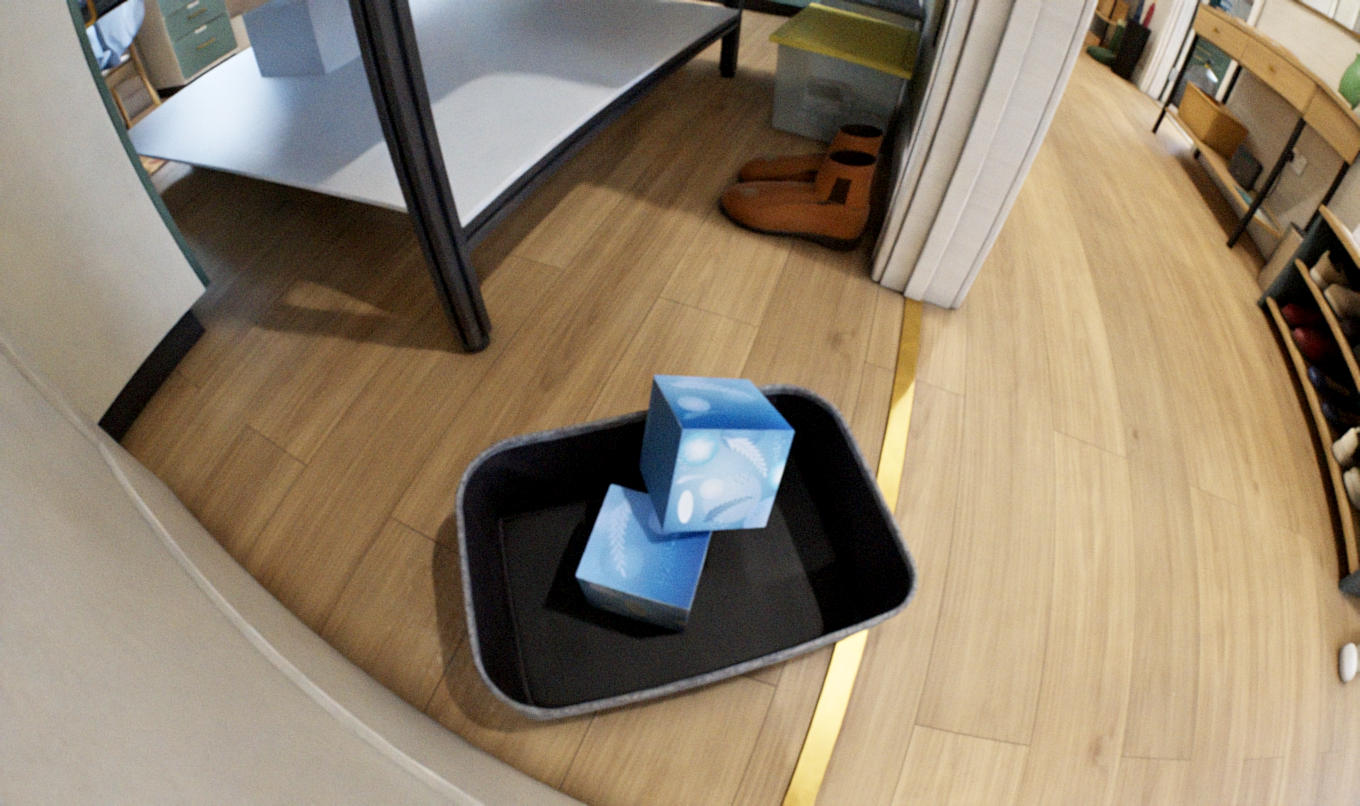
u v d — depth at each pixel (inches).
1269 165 48.86
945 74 24.64
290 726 9.45
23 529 5.22
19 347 12.71
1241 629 20.85
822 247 40.02
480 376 31.73
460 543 19.19
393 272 37.21
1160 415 31.65
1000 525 26.74
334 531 25.25
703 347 33.59
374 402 30.30
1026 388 32.65
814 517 26.79
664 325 34.57
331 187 28.69
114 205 21.71
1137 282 41.46
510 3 53.86
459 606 23.60
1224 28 43.73
